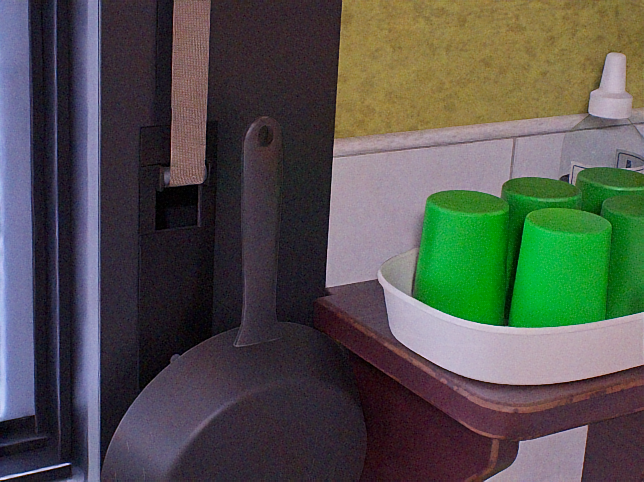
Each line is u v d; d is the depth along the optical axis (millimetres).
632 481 973
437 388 715
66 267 789
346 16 790
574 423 701
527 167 895
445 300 738
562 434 998
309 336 785
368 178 826
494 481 973
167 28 707
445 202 739
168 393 739
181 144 719
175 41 698
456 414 703
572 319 711
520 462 982
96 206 722
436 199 744
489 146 872
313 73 766
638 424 960
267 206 732
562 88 902
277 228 741
